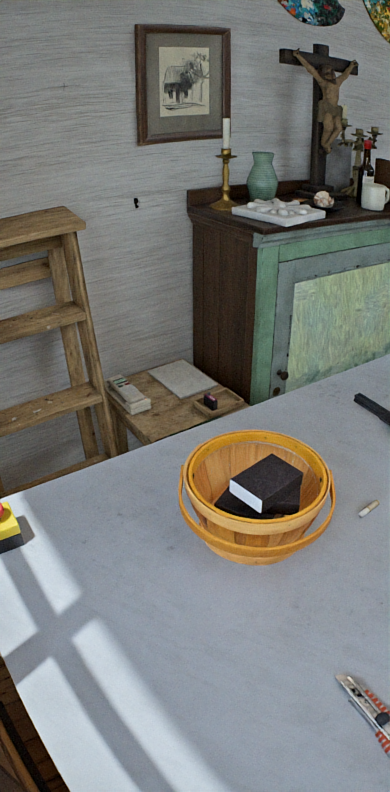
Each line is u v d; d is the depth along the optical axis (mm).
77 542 907
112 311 1685
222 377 1811
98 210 1489
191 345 1941
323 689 661
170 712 640
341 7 1523
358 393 1274
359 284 1740
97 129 1357
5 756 1028
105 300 1651
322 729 607
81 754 579
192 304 1856
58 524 943
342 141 1664
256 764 569
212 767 568
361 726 604
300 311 1631
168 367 1833
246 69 1502
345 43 1641
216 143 1593
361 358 1948
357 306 1789
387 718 587
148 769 565
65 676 683
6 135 1220
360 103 1834
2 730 1231
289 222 1377
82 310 1433
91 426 1695
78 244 1358
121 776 554
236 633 751
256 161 1553
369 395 1304
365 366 1430
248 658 713
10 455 1708
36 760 1268
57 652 717
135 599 806
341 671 684
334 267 1617
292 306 1585
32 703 640
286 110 1670
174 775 558
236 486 823
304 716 627
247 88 1543
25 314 1400
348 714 622
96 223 1506
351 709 629
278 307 1556
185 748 592
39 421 1452
